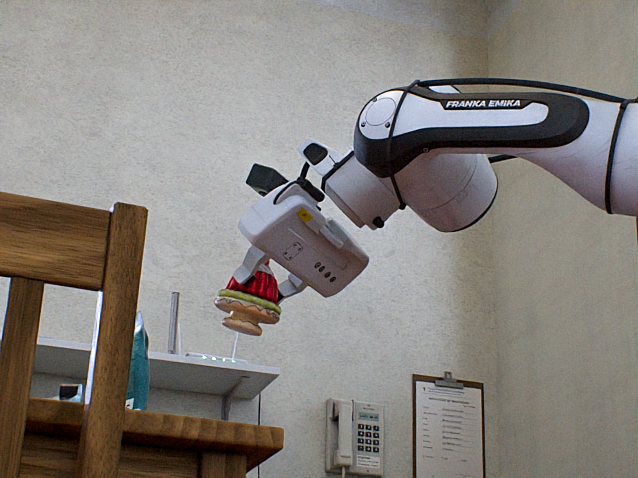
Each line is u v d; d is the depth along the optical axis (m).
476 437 4.112
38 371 3.733
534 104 1.343
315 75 4.406
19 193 3.926
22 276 1.222
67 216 1.248
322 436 3.957
